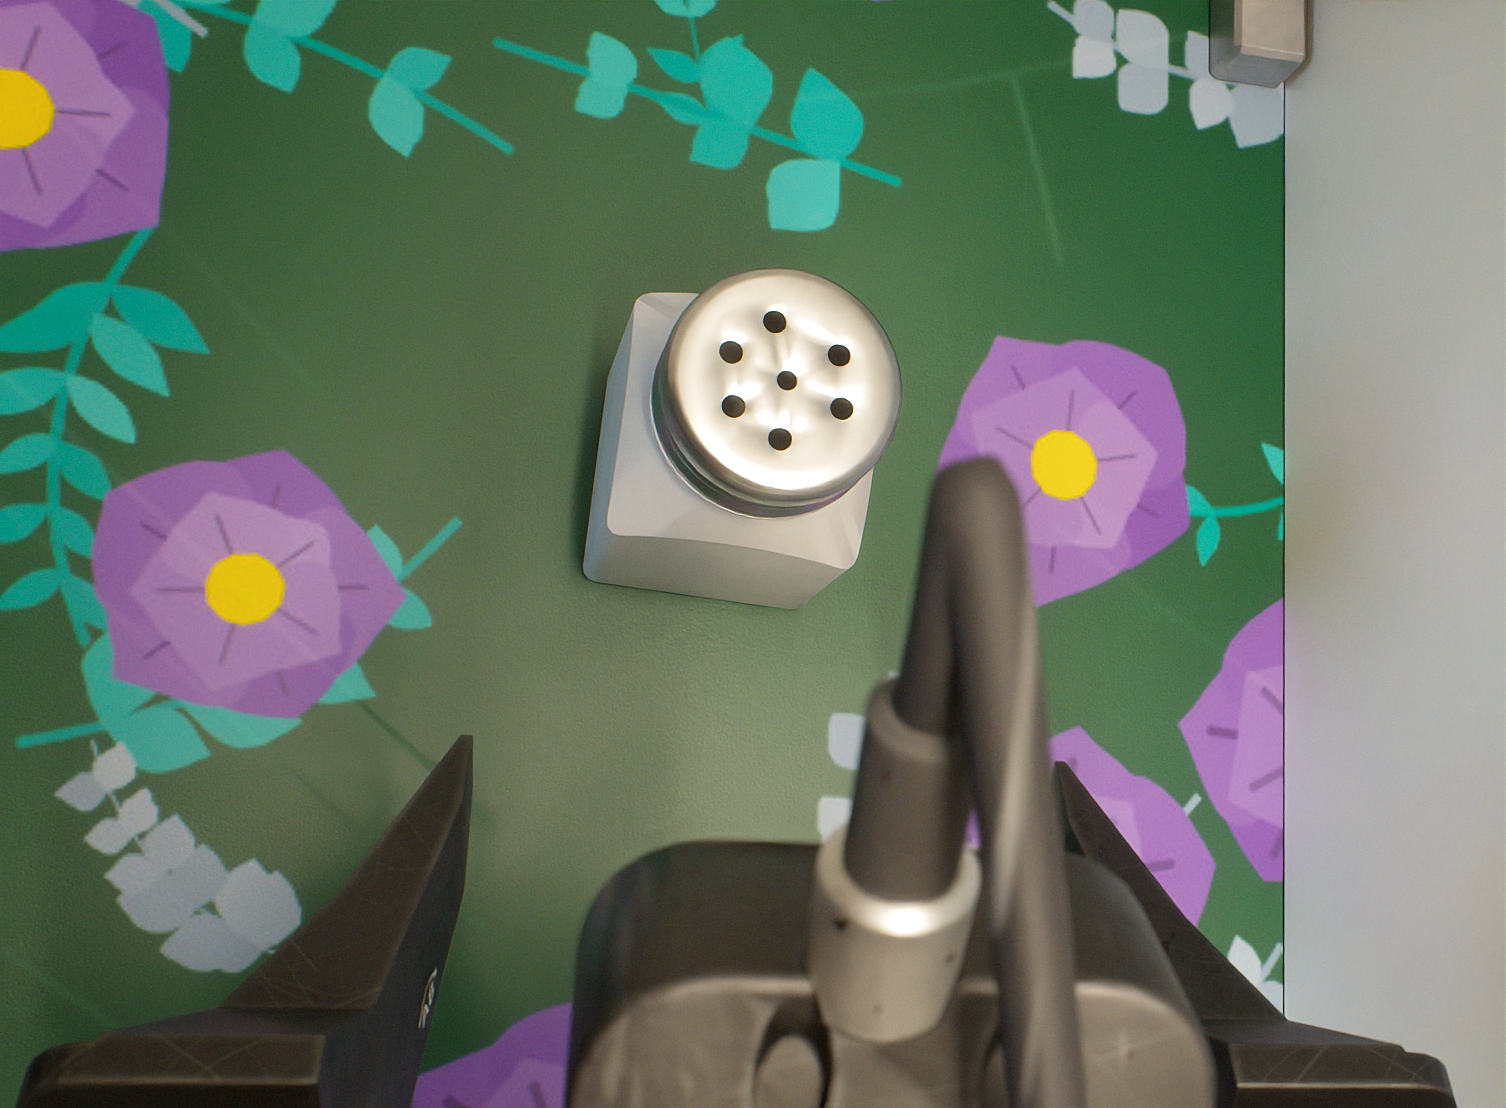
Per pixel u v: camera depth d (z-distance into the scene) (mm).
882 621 446
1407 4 431
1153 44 482
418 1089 405
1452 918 395
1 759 387
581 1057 144
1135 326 473
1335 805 447
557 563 424
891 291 454
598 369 431
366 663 410
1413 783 413
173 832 395
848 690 442
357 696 409
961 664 122
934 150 461
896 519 450
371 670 410
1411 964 410
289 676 405
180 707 398
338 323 415
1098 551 465
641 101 440
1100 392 469
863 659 444
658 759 427
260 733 402
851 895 139
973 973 150
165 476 401
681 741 429
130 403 400
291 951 246
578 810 421
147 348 402
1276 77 484
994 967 129
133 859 392
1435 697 405
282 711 404
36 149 399
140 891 392
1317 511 463
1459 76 407
